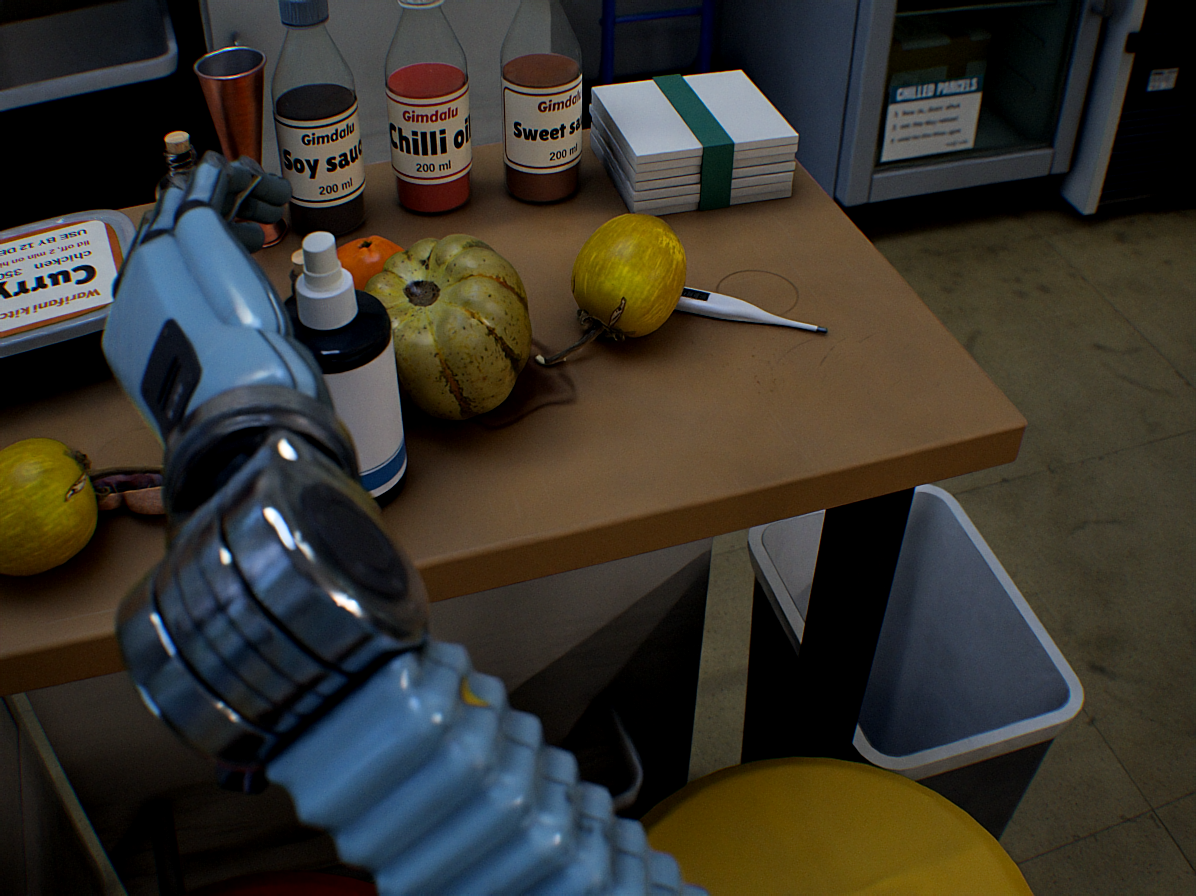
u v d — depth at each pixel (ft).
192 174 1.689
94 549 2.095
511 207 2.909
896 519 2.691
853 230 2.855
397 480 2.176
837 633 2.885
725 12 8.963
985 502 6.458
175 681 1.103
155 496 2.113
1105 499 6.476
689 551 4.190
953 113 7.731
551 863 1.147
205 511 1.290
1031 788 5.163
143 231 1.797
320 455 1.295
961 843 2.715
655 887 1.242
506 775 1.151
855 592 2.807
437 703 1.130
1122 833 4.979
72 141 6.693
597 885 1.151
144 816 4.177
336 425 1.373
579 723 4.598
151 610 1.127
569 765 1.266
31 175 6.727
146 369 1.530
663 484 2.233
